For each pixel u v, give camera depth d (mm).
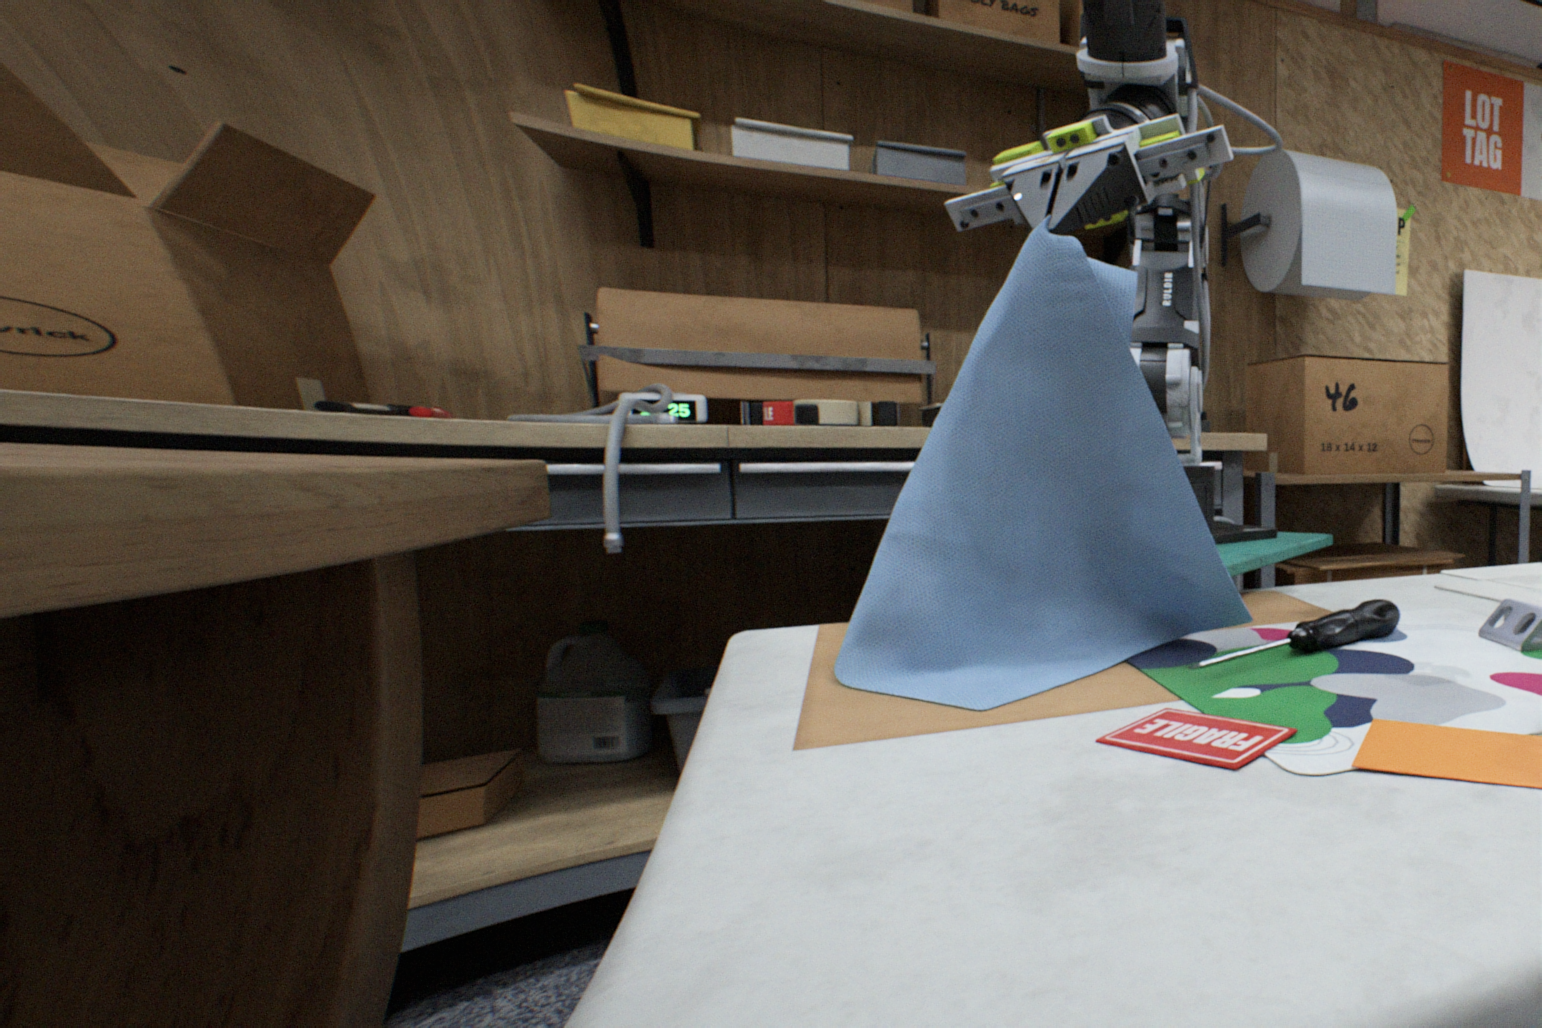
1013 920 250
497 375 1929
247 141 1445
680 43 2030
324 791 500
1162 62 635
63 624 473
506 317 1929
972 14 2084
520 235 1931
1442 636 615
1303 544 875
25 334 1380
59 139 1365
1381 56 2924
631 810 1635
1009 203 602
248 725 489
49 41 1780
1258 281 2583
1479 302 3116
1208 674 509
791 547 2214
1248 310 2764
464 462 481
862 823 313
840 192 2071
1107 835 305
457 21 1899
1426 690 479
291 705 492
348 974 514
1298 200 2361
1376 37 2909
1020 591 551
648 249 2025
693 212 2059
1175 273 916
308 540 353
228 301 1447
